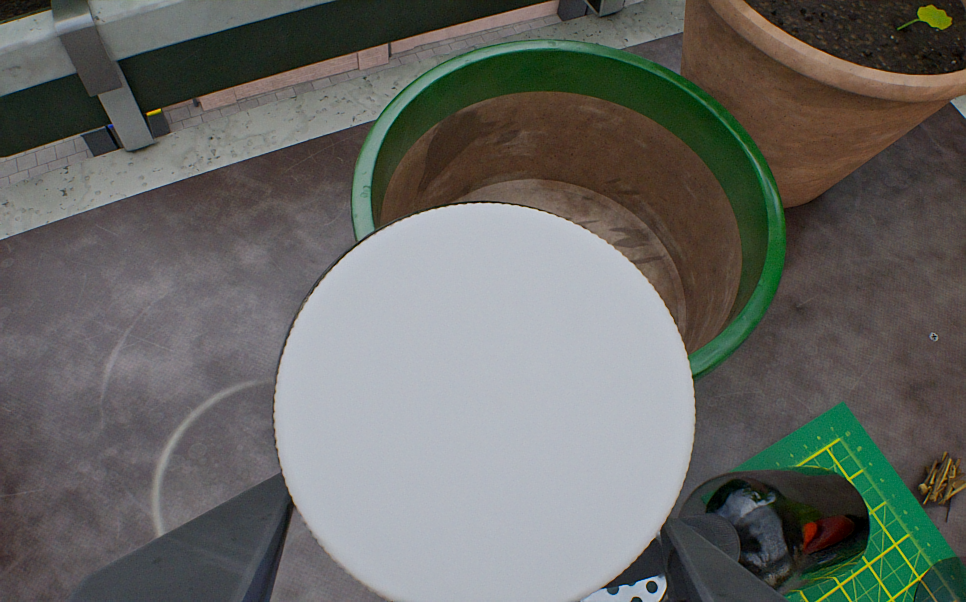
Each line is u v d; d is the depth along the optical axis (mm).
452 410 145
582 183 556
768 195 415
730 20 424
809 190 546
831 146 475
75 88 590
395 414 145
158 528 435
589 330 148
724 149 446
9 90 500
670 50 658
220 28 539
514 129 513
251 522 140
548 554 142
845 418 496
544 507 144
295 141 656
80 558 423
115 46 511
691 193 491
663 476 145
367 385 146
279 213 547
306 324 147
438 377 146
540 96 491
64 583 415
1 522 428
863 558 451
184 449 459
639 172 521
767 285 386
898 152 621
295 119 668
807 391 507
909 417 503
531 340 147
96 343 488
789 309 538
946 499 469
